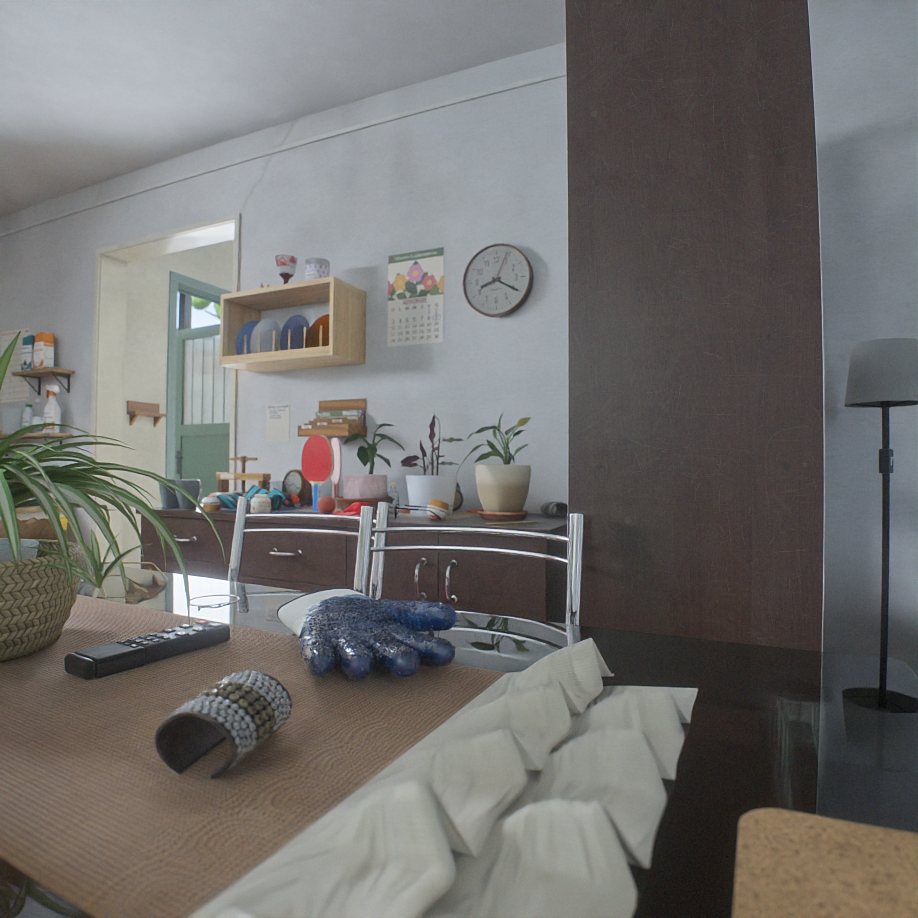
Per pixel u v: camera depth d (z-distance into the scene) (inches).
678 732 17.81
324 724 18.53
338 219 96.59
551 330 81.72
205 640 26.09
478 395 86.02
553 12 75.72
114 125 101.09
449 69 87.67
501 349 84.68
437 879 10.84
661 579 36.18
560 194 81.43
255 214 103.96
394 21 77.61
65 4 72.54
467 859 12.01
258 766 15.78
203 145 108.65
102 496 30.25
